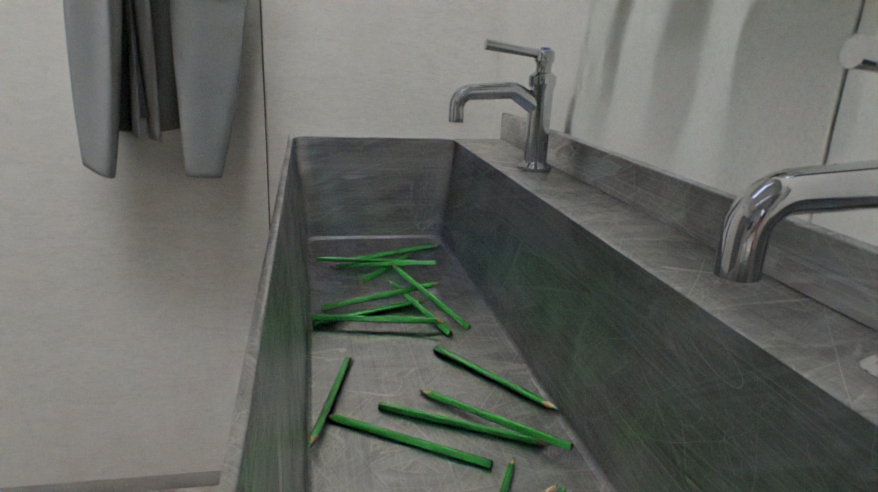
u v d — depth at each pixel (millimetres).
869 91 418
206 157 1058
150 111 1035
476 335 791
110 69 958
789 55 487
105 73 968
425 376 687
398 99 1221
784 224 474
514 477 531
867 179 280
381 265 998
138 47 1026
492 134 1281
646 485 474
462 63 1224
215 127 1052
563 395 624
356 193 1146
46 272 1195
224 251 1249
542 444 573
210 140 1054
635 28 715
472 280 963
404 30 1183
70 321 1234
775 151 504
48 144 1125
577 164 839
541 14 1001
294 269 700
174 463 1377
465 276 991
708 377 415
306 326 784
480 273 927
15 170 1128
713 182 582
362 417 607
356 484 514
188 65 1006
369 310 833
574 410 599
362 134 1229
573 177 851
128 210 1188
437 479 525
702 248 559
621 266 536
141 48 1008
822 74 456
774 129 504
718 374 406
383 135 1238
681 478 434
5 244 1165
